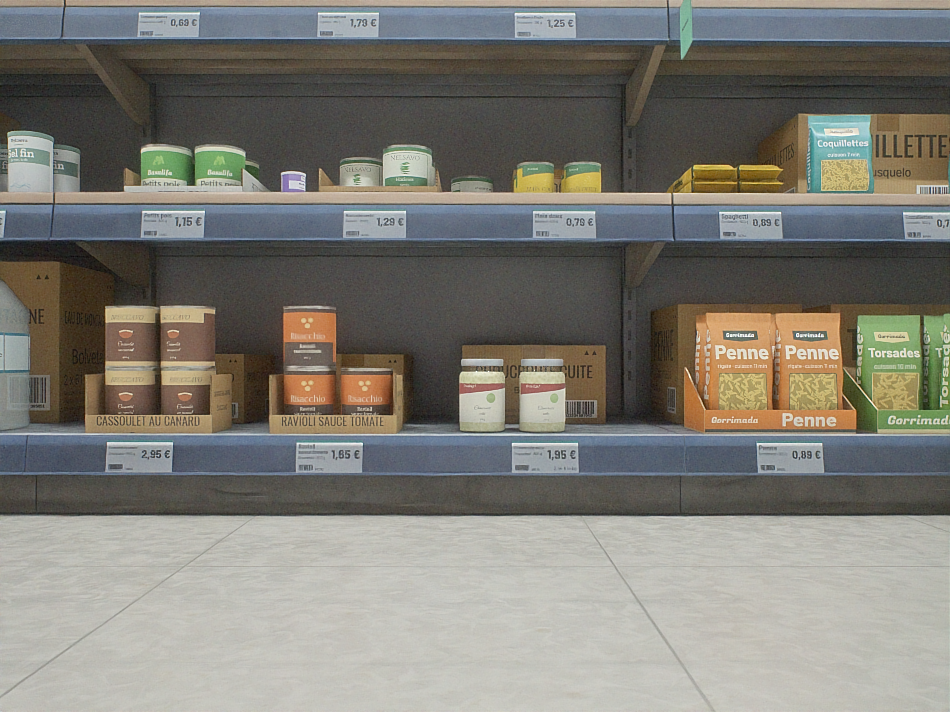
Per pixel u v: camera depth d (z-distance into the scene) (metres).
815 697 0.715
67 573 1.127
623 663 0.796
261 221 1.621
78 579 1.097
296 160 2.106
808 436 1.535
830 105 2.111
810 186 1.716
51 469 1.522
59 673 0.767
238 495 1.563
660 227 1.622
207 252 2.106
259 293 2.106
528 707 0.695
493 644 0.849
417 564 1.182
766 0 1.670
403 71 1.978
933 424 1.573
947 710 0.688
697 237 1.620
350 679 0.755
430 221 1.622
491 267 2.108
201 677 0.759
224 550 1.267
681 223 1.624
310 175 2.106
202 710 0.687
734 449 1.531
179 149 1.706
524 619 0.932
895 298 2.112
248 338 2.107
